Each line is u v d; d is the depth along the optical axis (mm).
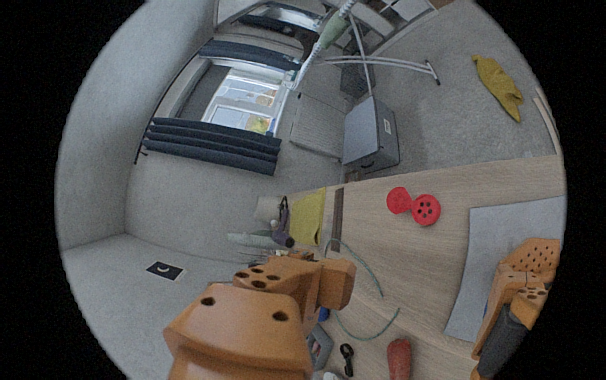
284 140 1346
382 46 1048
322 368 241
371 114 960
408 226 201
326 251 408
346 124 1279
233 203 1149
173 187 908
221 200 1105
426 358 74
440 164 672
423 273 154
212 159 990
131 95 330
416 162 851
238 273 54
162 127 719
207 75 1057
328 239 411
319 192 515
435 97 651
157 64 411
